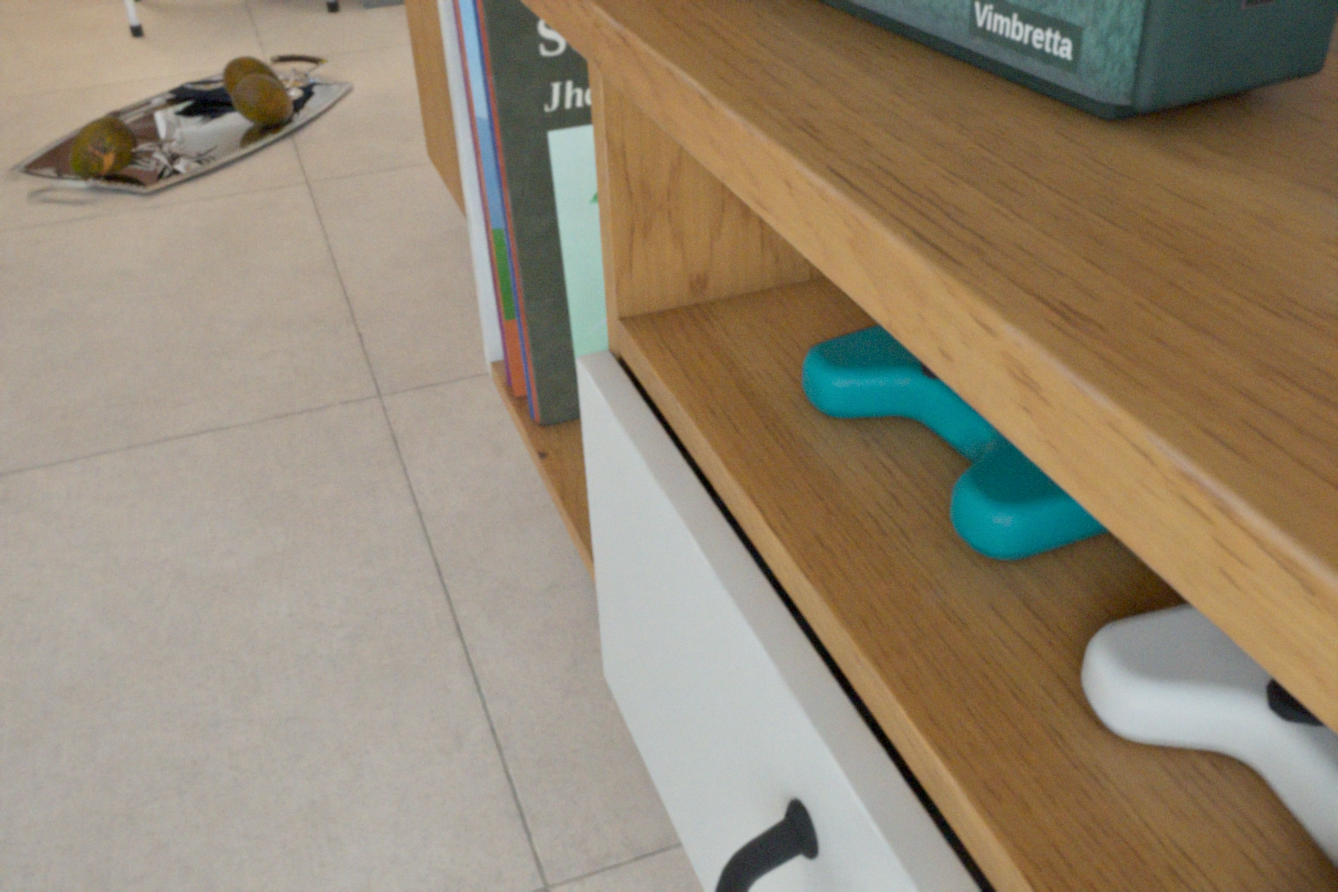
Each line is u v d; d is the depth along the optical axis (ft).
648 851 2.490
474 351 4.238
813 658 1.402
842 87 1.086
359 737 2.776
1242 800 1.135
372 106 6.471
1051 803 1.140
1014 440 0.735
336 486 3.597
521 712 2.821
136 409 4.000
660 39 1.232
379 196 5.435
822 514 1.519
